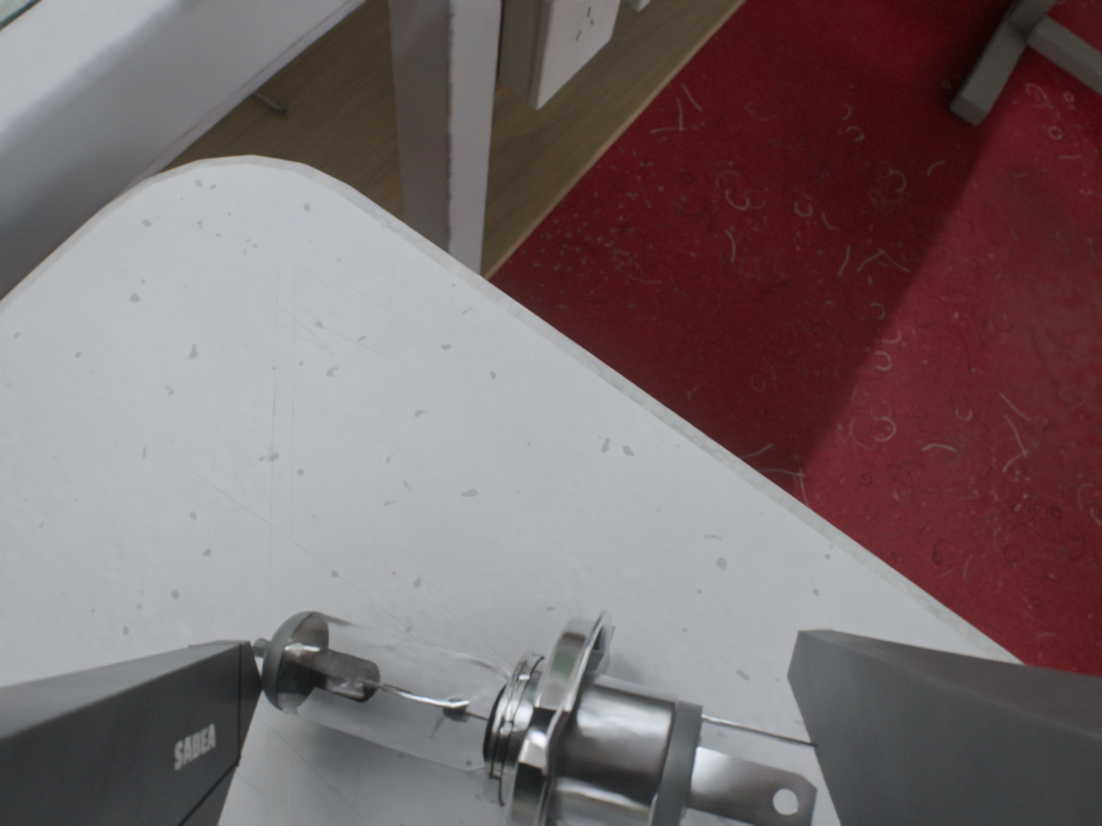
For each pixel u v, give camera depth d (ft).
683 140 3.778
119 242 0.533
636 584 0.494
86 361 0.501
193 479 0.483
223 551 0.470
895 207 3.802
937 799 0.262
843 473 3.263
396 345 0.531
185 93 0.642
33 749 0.211
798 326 3.486
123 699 0.266
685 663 0.481
